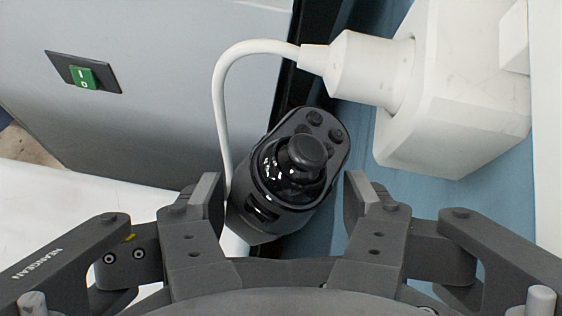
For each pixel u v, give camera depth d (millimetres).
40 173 375
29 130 633
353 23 694
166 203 377
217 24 331
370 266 84
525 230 167
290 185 145
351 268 84
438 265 125
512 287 100
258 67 377
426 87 176
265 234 170
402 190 314
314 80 1173
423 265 127
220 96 260
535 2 161
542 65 149
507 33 177
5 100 543
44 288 96
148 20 341
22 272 98
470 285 126
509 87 178
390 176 348
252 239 177
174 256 95
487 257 107
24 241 354
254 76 392
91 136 612
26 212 362
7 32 393
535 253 103
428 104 175
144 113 508
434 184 260
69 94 494
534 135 146
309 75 1166
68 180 375
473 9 189
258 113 459
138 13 335
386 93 205
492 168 199
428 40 184
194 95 445
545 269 96
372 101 211
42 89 494
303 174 147
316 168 144
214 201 154
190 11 323
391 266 85
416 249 126
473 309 115
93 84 441
